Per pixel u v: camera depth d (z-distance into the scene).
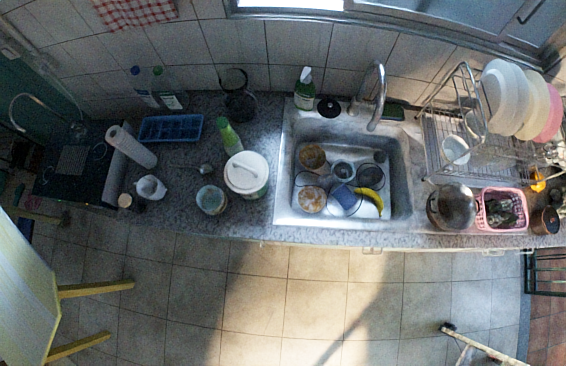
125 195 0.741
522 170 0.804
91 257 1.597
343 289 1.524
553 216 0.715
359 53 0.717
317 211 0.955
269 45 0.725
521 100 0.449
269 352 1.417
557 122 0.460
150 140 0.880
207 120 0.935
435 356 1.357
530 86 0.471
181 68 0.844
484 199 0.813
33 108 1.106
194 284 1.548
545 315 1.356
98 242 1.630
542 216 0.717
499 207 0.758
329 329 1.452
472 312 1.428
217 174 0.871
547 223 0.708
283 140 0.899
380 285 1.522
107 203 0.817
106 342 1.416
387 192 1.027
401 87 0.844
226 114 0.940
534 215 0.770
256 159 0.732
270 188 0.852
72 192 0.778
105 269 1.573
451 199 0.818
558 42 0.479
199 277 1.562
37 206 1.705
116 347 1.409
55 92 0.960
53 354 0.904
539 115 0.459
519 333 1.338
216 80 0.912
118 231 1.654
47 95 0.990
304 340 1.436
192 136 0.913
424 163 0.865
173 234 1.645
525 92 0.433
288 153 0.884
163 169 0.881
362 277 1.542
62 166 0.815
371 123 0.651
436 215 0.745
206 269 1.578
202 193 0.786
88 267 1.575
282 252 1.602
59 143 0.842
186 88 0.967
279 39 0.697
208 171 0.871
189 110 0.951
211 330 1.461
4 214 0.937
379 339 1.419
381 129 0.939
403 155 0.929
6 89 0.890
